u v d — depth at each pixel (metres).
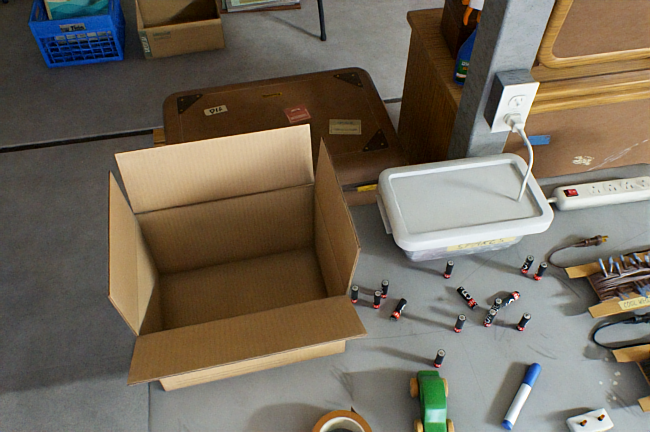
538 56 1.275
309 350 1.011
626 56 1.330
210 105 1.569
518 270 1.169
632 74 1.368
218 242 1.111
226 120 1.531
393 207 1.110
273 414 0.979
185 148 0.941
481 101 1.133
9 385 1.770
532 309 1.112
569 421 0.961
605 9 1.196
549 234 1.228
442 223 1.095
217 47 2.869
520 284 1.148
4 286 1.995
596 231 1.234
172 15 3.015
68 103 2.612
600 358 1.048
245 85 1.626
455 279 1.154
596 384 1.017
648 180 1.285
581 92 1.341
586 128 1.435
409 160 1.822
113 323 1.907
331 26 3.017
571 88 1.334
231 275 1.151
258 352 0.765
